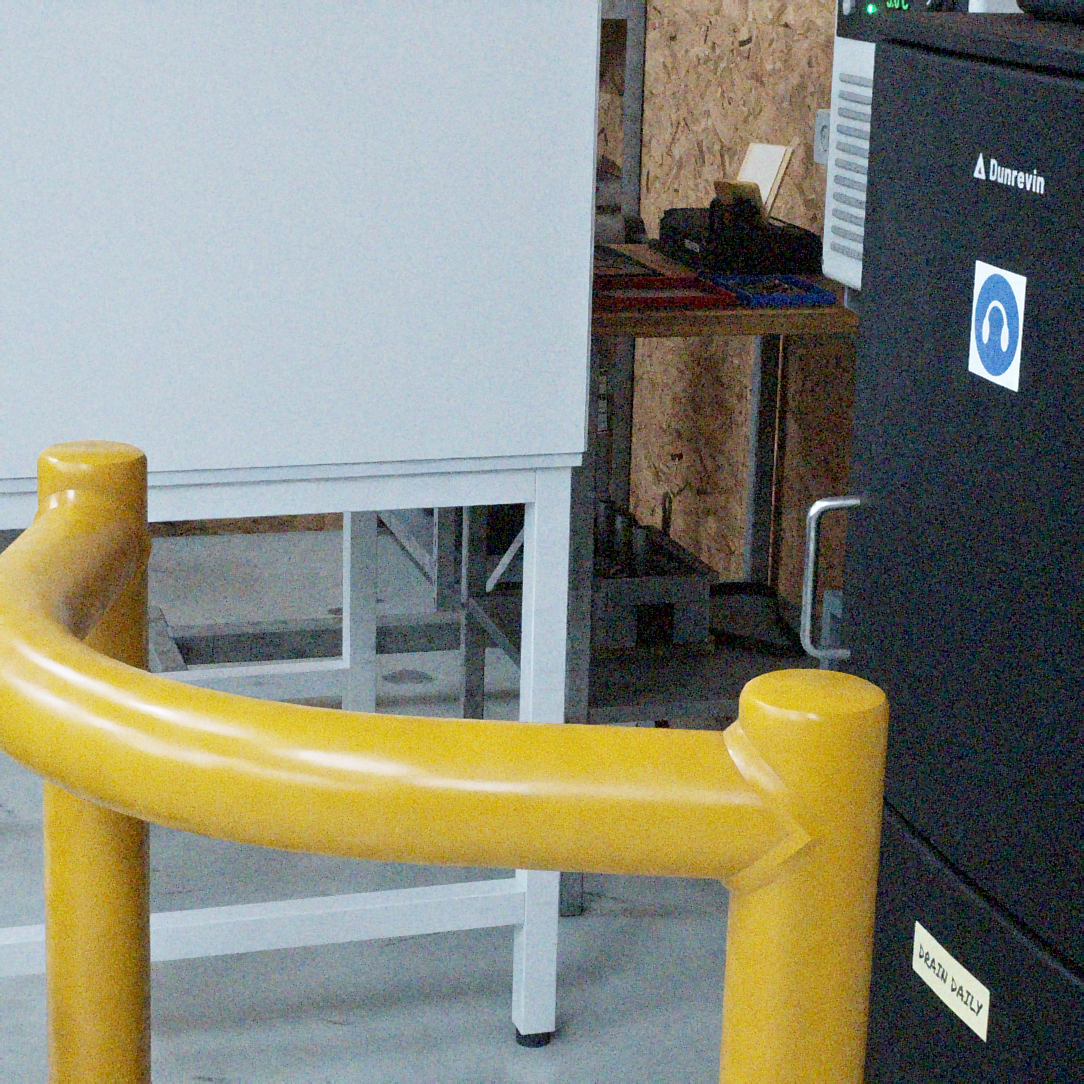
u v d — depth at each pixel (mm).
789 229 3940
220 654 4558
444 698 4723
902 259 2214
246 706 1382
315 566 5587
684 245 4042
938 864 2182
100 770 1400
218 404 2965
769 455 4309
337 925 3198
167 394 2943
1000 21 2200
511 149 2996
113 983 1922
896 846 2269
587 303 3074
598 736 1354
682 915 3767
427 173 2972
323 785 1343
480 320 3038
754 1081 1373
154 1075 3226
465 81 2958
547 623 3182
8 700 1458
